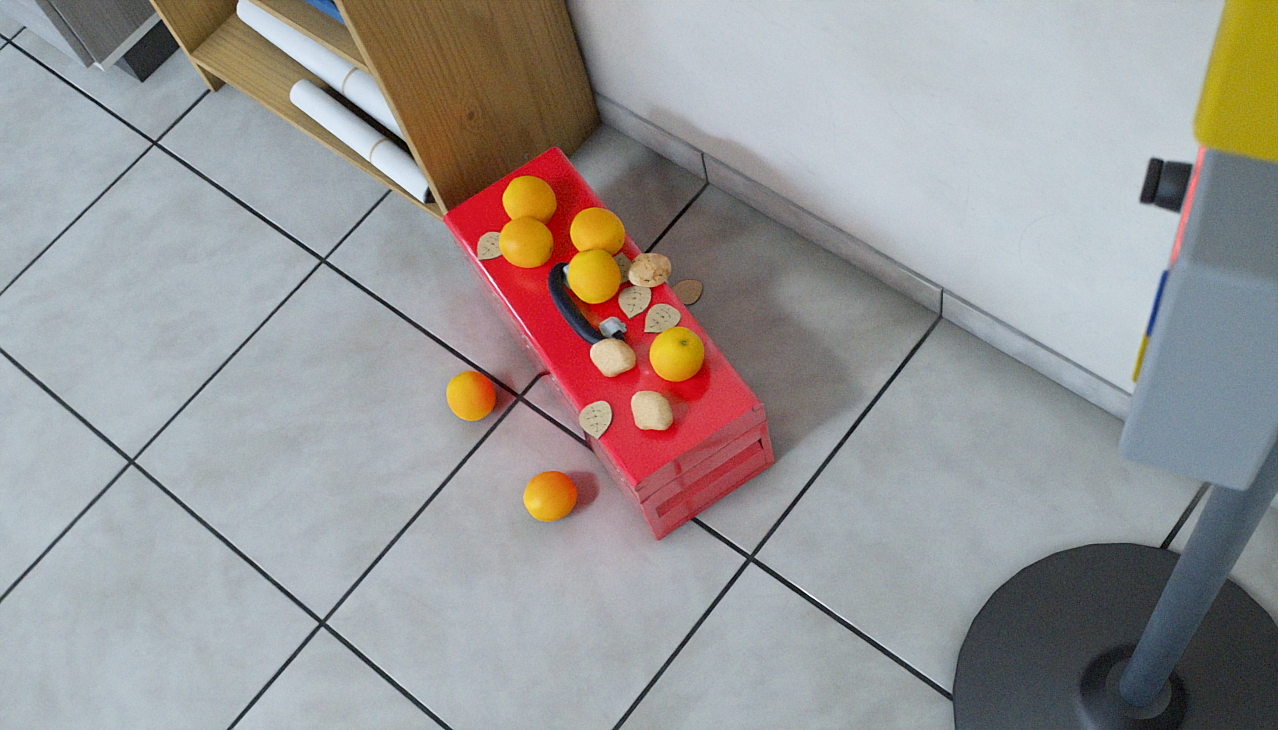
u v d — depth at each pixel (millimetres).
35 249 2261
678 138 2075
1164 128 1353
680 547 1866
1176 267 690
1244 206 691
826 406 1923
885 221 1862
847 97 1685
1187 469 860
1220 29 598
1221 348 731
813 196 1941
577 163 2169
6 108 2409
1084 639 1691
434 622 1872
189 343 2133
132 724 1874
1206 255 683
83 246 2248
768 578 1828
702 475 1798
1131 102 1355
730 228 2074
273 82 2208
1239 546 1151
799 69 1706
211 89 2346
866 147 1746
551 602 1859
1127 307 1640
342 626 1890
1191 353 745
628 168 2150
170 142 2317
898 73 1575
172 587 1955
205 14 2245
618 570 1865
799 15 1615
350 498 1974
